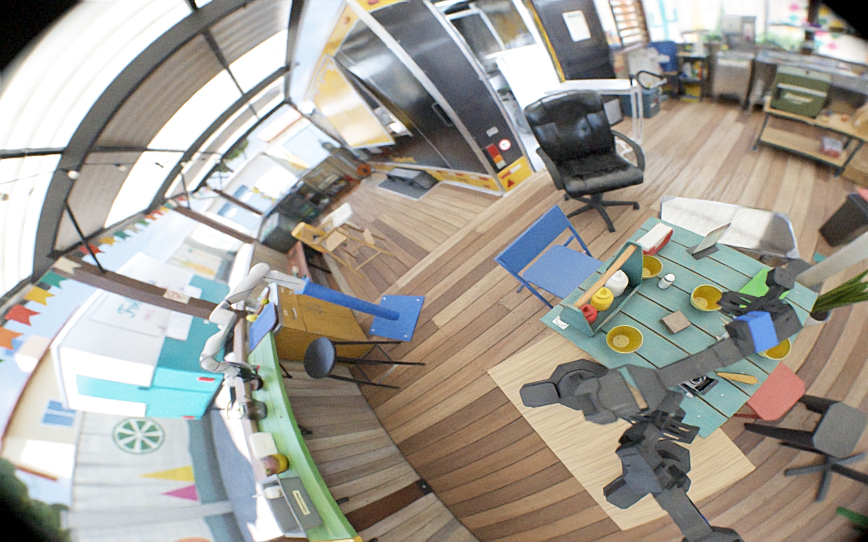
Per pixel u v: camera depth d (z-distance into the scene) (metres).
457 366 1.570
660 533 0.404
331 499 0.529
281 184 7.224
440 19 0.666
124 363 1.344
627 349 0.557
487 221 2.130
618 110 1.773
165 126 0.957
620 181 1.075
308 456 0.681
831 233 0.504
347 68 1.164
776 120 0.834
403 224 2.786
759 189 0.935
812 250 0.626
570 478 0.857
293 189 4.322
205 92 0.962
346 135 2.778
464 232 2.198
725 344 0.214
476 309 1.730
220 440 2.827
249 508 1.653
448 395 1.484
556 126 1.125
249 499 1.748
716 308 0.449
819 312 0.465
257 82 1.519
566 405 0.618
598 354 0.614
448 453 1.247
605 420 0.259
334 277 2.971
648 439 0.238
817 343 0.485
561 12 0.681
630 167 1.044
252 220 7.497
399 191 3.373
